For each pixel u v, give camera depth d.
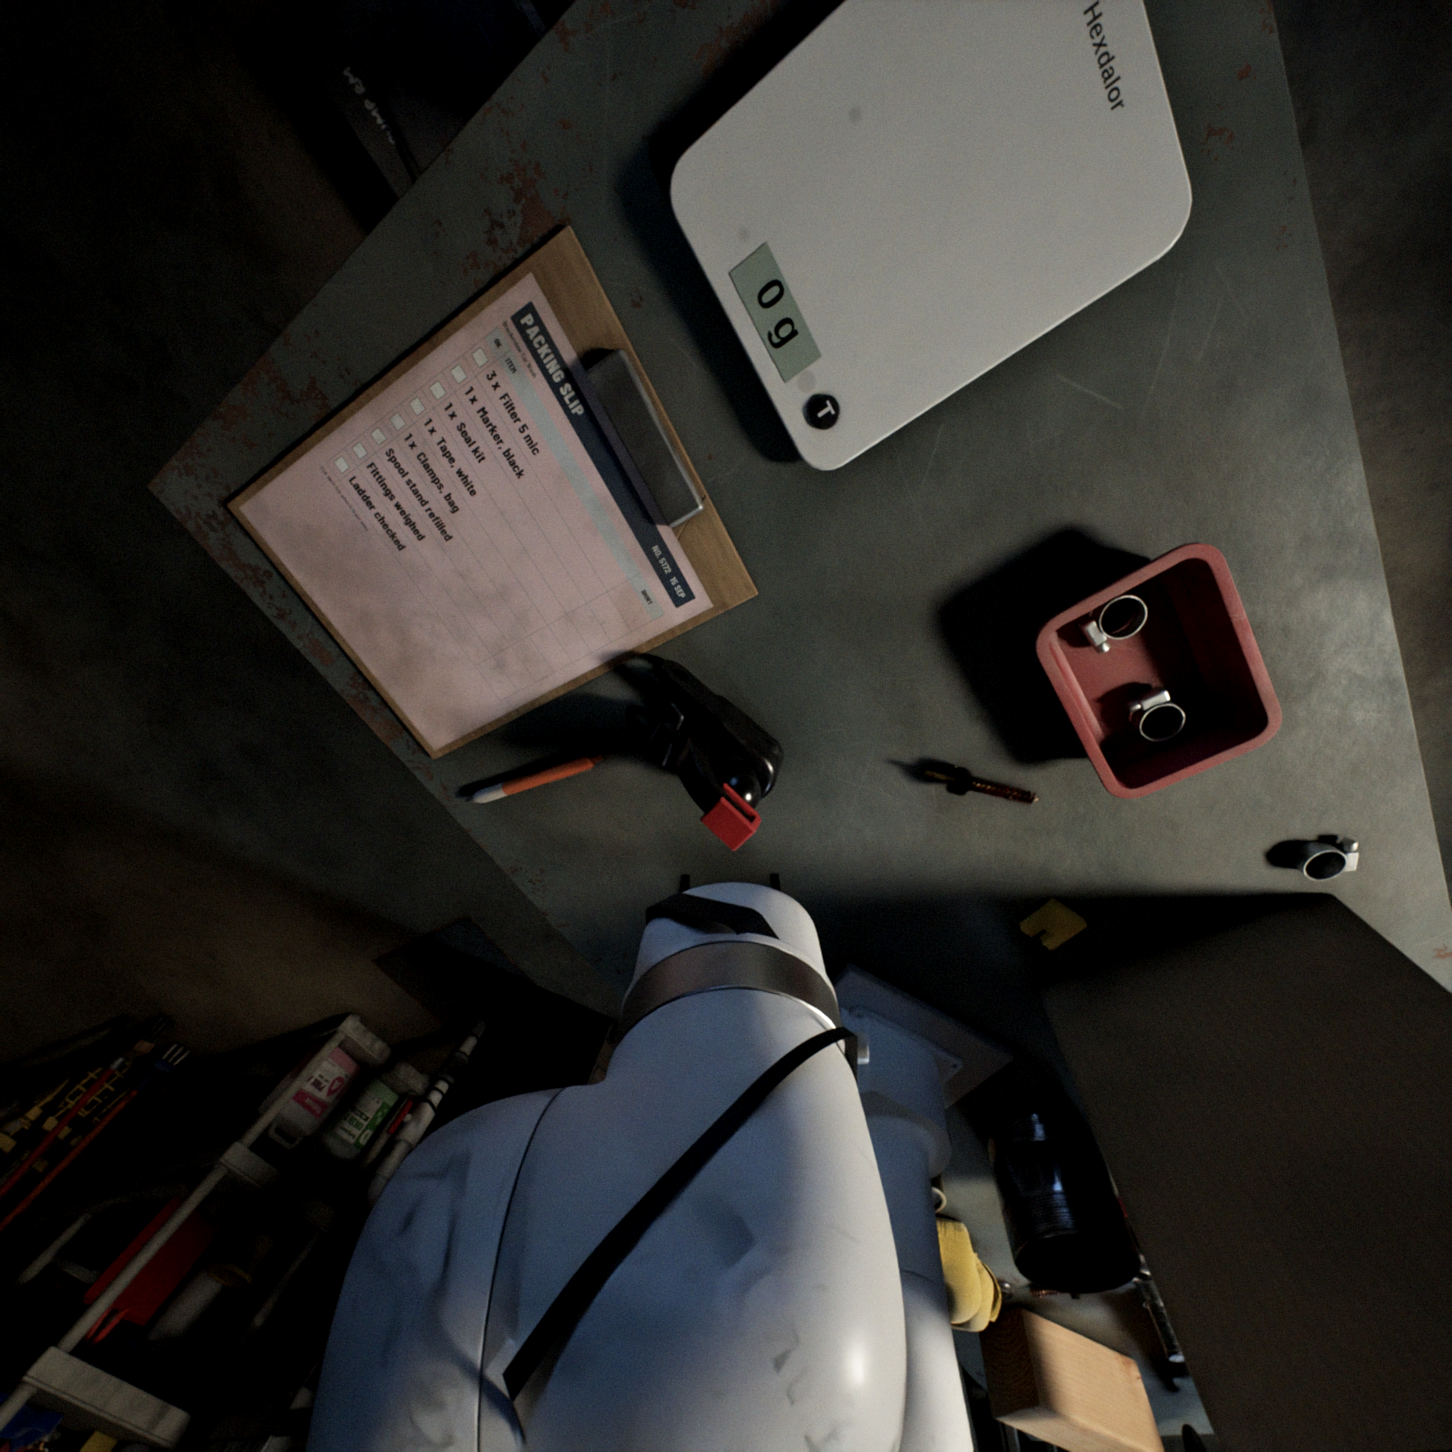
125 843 1.810
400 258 0.325
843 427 0.320
